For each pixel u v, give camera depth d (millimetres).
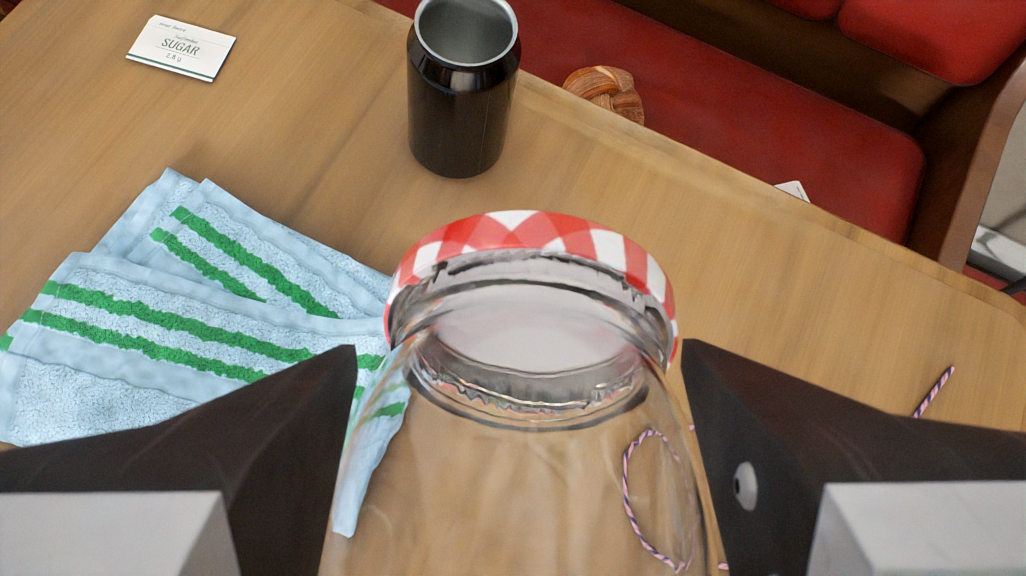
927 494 71
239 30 536
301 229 483
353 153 508
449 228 153
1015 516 68
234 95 515
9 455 85
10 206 467
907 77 984
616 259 147
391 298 161
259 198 488
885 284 514
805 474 78
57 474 81
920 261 525
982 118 853
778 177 880
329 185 497
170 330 419
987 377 496
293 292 446
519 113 535
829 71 1031
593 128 537
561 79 902
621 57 927
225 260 449
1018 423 486
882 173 910
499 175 514
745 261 509
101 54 516
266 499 87
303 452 102
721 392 109
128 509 72
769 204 529
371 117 520
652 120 891
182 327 421
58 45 515
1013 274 1399
